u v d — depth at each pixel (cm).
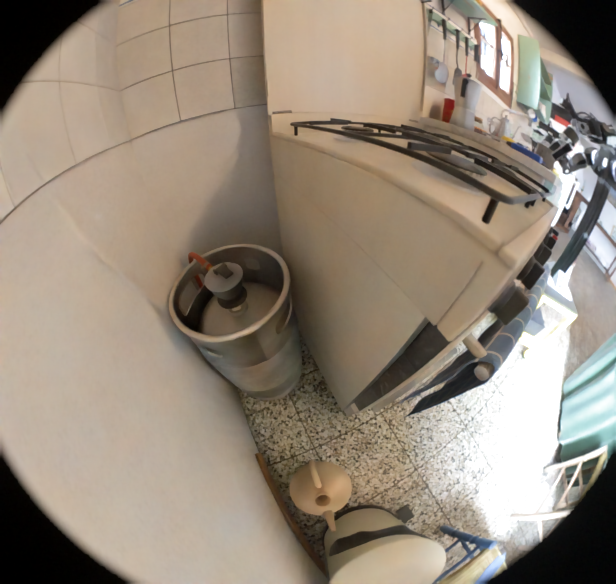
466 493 38.3
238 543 14.8
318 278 47.3
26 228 6.7
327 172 27.7
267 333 40.5
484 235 11.0
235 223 67.1
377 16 22.2
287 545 25.3
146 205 43.6
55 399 6.8
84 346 13.9
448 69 43.3
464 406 67.4
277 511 39.0
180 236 60.6
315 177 31.6
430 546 13.4
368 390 44.0
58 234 12.1
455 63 40.5
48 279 10.1
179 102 32.8
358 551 18.3
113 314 21.8
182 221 57.6
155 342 32.1
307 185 35.5
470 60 38.1
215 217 62.3
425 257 17.2
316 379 83.7
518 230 13.6
